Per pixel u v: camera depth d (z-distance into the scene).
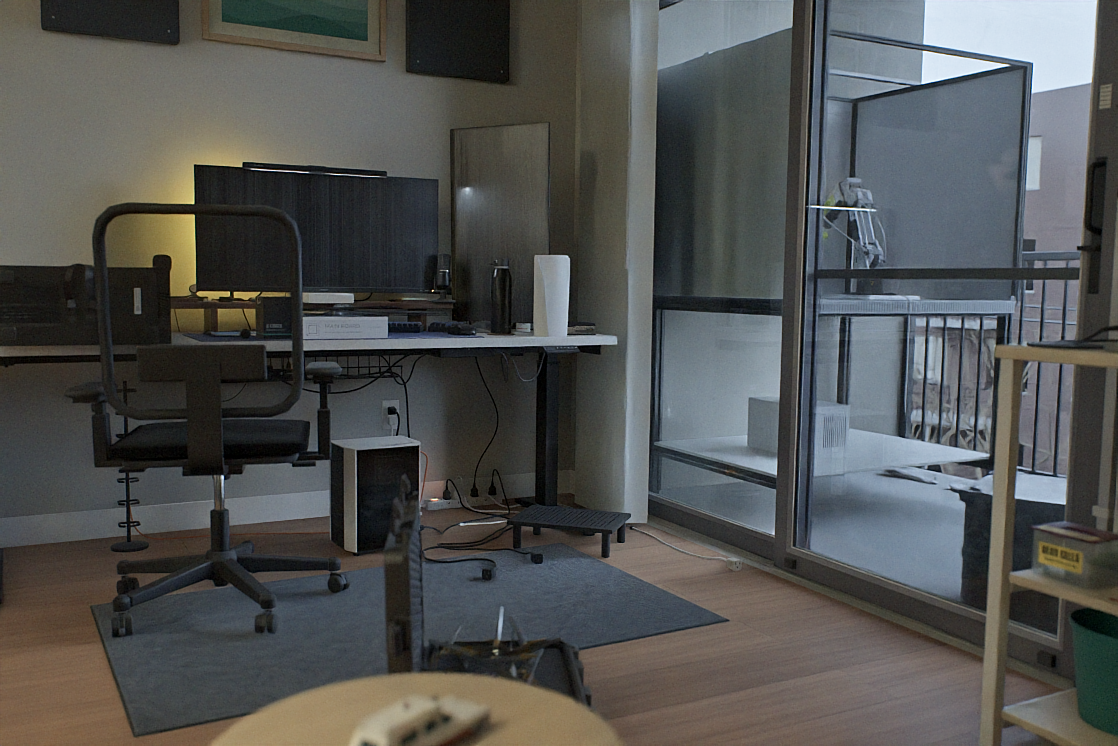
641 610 2.810
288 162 3.708
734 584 3.082
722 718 2.130
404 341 3.224
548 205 3.606
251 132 3.637
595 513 3.566
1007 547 1.956
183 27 3.500
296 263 2.496
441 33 3.885
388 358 3.955
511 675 1.921
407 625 1.755
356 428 3.919
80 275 2.714
